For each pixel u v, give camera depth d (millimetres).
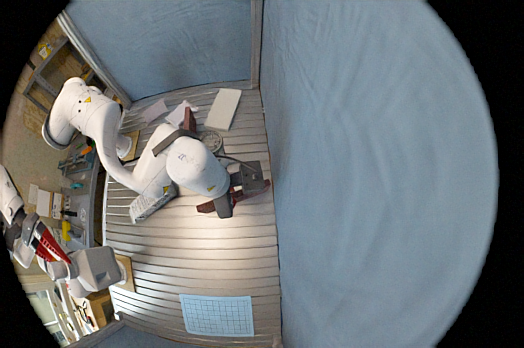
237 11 383
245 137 673
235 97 702
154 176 227
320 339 148
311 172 234
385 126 80
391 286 67
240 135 677
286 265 419
